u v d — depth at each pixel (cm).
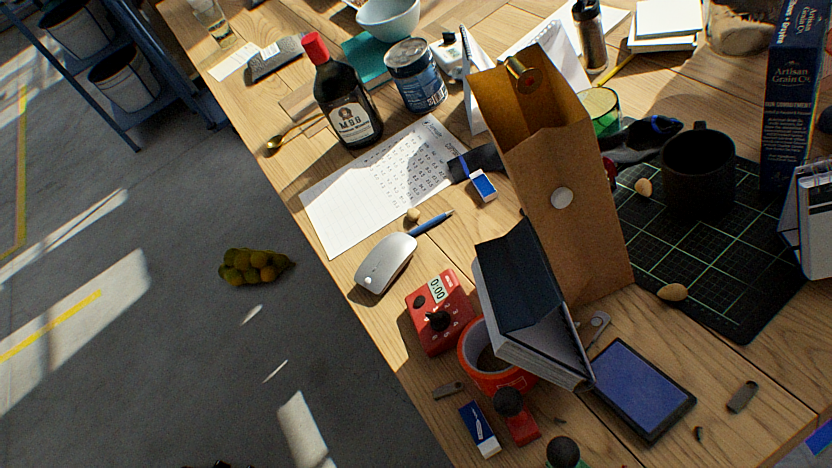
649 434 62.1
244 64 163.2
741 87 90.3
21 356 274.6
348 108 109.3
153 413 221.0
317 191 112.8
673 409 62.6
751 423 60.4
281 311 230.9
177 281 267.8
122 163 365.2
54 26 324.9
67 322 278.6
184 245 284.0
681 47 99.2
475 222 92.6
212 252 272.2
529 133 73.8
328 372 203.3
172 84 357.1
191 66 370.8
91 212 339.3
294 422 195.2
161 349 242.3
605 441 64.4
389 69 111.6
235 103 149.9
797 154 70.5
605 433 65.0
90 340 263.3
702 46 99.5
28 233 351.0
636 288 74.9
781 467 111.7
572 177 61.5
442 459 168.5
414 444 174.6
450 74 119.1
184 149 347.2
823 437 112.9
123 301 273.0
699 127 76.4
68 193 365.8
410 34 139.1
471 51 98.8
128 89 358.8
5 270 332.4
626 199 84.3
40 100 497.6
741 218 75.6
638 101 96.6
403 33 131.4
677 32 99.6
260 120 139.4
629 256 78.1
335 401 194.6
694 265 73.8
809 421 58.7
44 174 397.3
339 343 209.8
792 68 63.3
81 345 263.4
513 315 60.4
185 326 246.0
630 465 62.0
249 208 284.0
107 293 281.8
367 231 100.3
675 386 64.3
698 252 74.7
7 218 374.5
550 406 69.2
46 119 463.3
